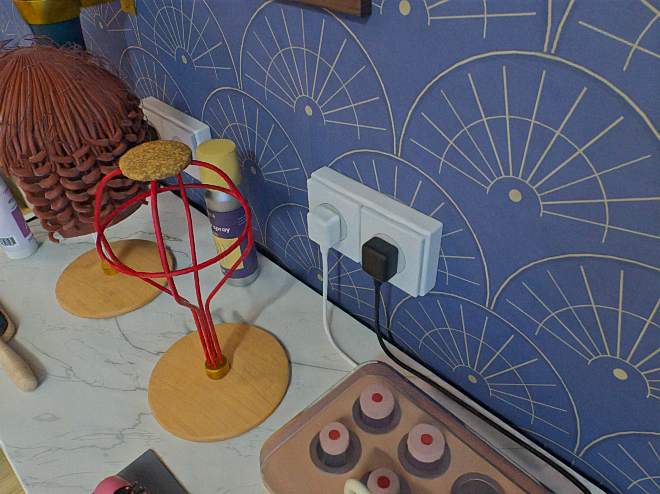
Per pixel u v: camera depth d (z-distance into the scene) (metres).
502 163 0.439
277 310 0.720
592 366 0.476
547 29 0.360
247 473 0.539
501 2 0.374
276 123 0.652
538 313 0.492
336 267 0.716
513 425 0.602
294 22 0.539
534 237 0.452
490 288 0.521
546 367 0.519
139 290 0.739
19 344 0.687
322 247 0.612
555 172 0.408
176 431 0.566
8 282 0.784
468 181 0.475
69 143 0.550
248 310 0.722
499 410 0.608
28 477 0.544
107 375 0.643
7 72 0.539
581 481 0.521
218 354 0.597
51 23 0.690
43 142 0.529
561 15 0.349
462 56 0.417
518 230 0.461
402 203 0.554
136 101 0.630
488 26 0.389
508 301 0.512
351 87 0.525
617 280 0.415
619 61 0.337
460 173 0.477
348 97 0.535
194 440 0.562
